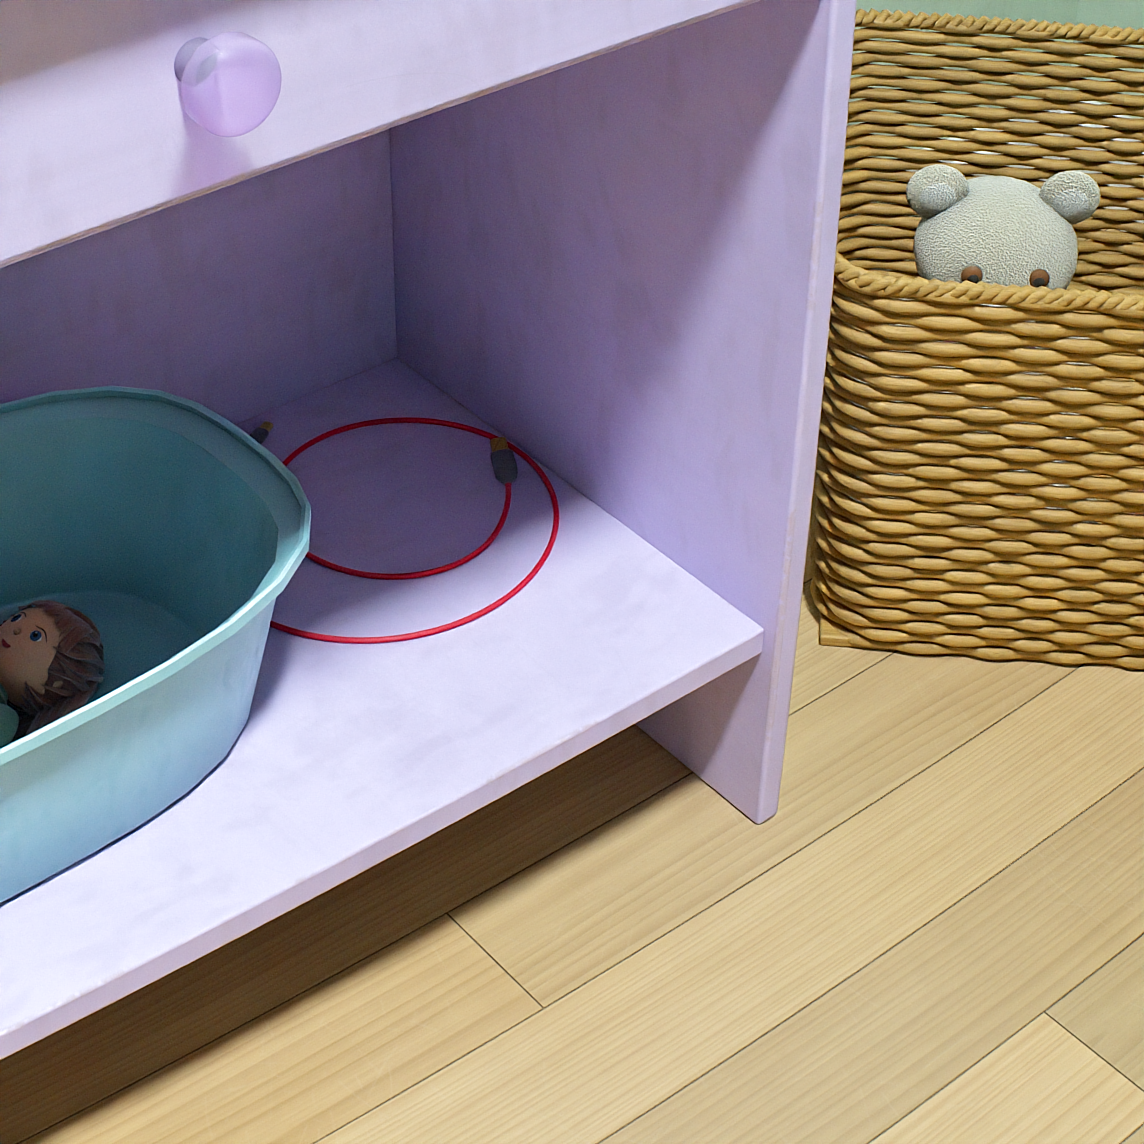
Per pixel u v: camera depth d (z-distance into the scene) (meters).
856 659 1.282
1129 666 1.256
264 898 0.956
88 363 1.185
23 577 1.122
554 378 1.187
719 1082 1.023
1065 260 1.266
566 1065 1.036
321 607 1.126
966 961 1.079
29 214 0.708
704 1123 1.002
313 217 1.236
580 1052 1.043
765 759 1.142
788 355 1.011
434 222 1.236
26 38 0.677
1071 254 1.270
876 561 1.243
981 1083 1.012
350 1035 1.057
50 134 0.699
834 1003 1.061
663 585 1.133
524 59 0.810
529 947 1.103
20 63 0.680
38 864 0.951
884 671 1.272
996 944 1.087
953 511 1.209
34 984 0.915
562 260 1.142
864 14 1.414
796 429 1.025
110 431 1.100
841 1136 0.991
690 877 1.140
